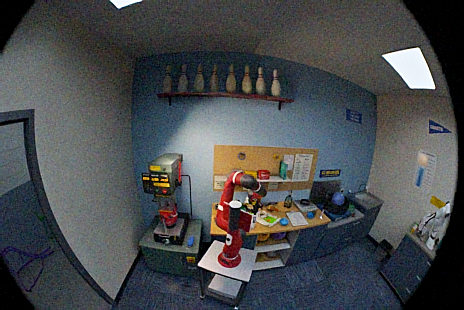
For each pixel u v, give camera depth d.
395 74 0.652
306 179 1.891
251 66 1.580
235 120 1.729
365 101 1.629
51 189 0.535
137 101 1.653
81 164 0.884
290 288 1.228
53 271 0.626
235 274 0.915
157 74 1.585
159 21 0.848
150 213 2.008
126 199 1.608
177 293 1.221
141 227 1.928
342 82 1.583
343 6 0.346
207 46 1.418
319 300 0.888
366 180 1.966
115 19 0.639
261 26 0.942
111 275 0.957
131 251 1.514
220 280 1.244
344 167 1.886
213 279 1.256
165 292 1.202
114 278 0.984
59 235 0.504
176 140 1.773
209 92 1.494
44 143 0.485
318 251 1.525
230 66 1.484
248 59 1.559
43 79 0.361
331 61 1.227
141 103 1.661
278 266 1.569
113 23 0.680
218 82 1.524
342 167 1.885
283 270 1.563
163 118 1.712
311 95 1.650
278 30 0.953
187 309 1.008
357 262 1.205
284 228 1.376
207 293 1.129
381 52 0.530
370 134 1.760
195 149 1.800
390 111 1.300
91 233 0.886
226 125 1.741
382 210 1.422
